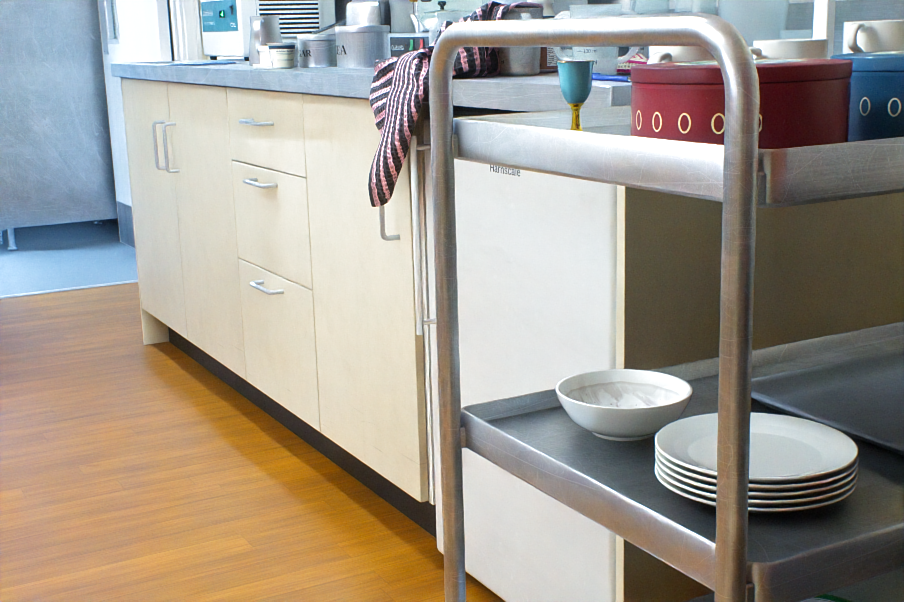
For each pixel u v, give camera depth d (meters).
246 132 2.814
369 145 2.231
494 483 1.999
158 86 3.407
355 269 2.363
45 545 2.414
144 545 2.398
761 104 0.973
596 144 1.082
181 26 4.829
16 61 5.634
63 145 5.801
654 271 1.612
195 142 3.172
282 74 2.500
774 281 1.719
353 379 2.444
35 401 3.375
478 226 1.933
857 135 1.128
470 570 2.118
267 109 2.672
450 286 1.332
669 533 1.063
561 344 1.763
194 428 3.101
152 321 3.955
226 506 2.582
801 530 1.088
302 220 2.576
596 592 1.769
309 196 2.523
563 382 1.388
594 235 1.654
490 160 1.248
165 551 2.367
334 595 2.160
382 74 2.064
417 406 2.199
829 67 0.984
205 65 3.153
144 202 3.713
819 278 1.760
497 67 1.951
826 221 1.746
